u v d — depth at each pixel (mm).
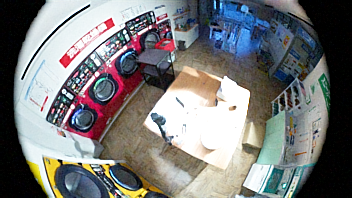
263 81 2428
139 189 1072
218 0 5037
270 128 1429
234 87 1509
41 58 401
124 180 1454
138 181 1316
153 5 1859
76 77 1206
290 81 1820
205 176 1517
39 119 500
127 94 2688
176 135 1347
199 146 1241
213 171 1543
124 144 2122
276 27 1585
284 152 672
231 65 2973
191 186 1440
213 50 3529
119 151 2030
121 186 914
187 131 1385
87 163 862
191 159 1777
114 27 1456
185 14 3199
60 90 980
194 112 1523
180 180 1553
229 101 1514
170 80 2698
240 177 1293
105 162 1255
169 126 1453
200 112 1506
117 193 719
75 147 1233
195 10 3666
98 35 1259
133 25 1776
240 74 2717
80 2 295
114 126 2420
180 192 1390
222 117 1399
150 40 3003
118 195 692
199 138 1302
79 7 372
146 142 2104
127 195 801
